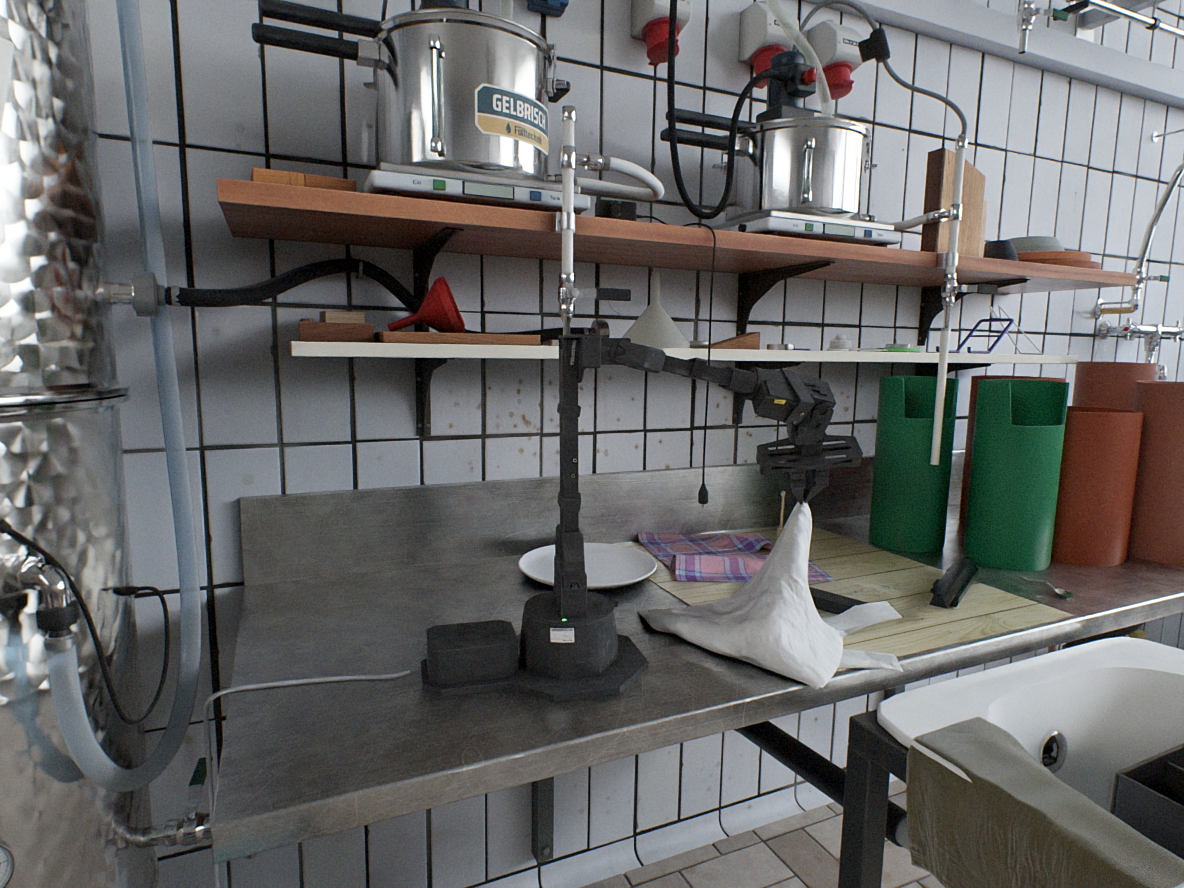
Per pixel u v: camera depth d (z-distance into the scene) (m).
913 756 0.818
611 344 0.858
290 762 0.714
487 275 1.358
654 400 1.552
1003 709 0.937
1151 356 2.153
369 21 1.046
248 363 1.203
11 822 0.719
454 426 1.369
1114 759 1.025
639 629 1.068
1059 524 1.449
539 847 1.531
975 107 1.850
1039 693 0.975
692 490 1.607
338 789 0.672
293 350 1.002
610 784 1.637
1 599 0.697
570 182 1.041
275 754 0.727
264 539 1.235
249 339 1.198
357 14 1.203
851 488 1.818
